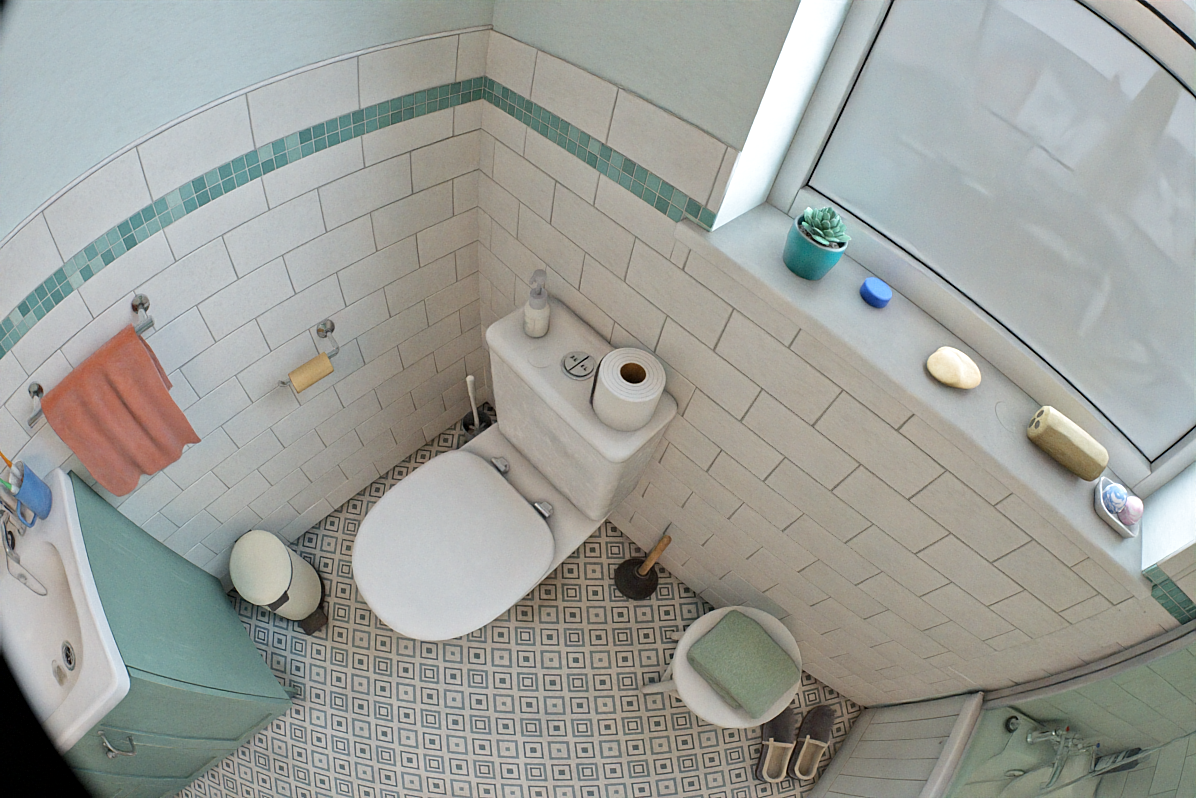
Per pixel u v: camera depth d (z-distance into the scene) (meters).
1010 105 0.530
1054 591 0.601
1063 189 0.535
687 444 1.000
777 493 0.905
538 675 1.086
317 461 1.027
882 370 0.616
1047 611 0.625
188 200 0.444
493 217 1.041
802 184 0.770
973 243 0.661
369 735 0.777
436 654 1.027
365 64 0.604
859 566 0.868
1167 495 0.527
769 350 0.746
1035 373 0.655
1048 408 0.584
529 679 1.070
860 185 0.732
